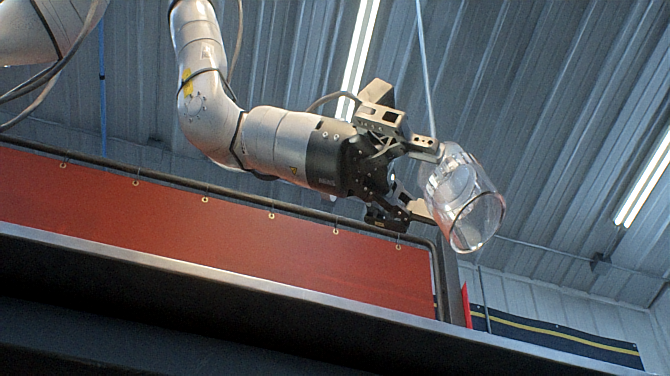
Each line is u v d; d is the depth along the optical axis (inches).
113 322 20.86
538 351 21.91
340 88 145.43
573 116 148.94
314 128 28.70
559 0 133.28
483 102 147.70
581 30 136.02
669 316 175.68
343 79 143.90
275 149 29.41
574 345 166.96
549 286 178.96
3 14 32.63
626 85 143.82
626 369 22.41
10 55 32.80
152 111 153.40
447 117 150.52
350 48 139.44
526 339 164.01
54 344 19.90
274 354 21.55
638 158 154.82
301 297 20.80
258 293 20.63
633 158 154.11
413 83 145.59
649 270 175.48
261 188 165.50
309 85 147.23
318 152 28.21
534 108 148.15
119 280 20.54
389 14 136.46
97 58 146.03
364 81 145.06
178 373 20.26
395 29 138.35
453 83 145.28
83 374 20.17
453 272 70.40
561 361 21.89
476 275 174.62
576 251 172.79
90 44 144.12
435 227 170.32
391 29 138.39
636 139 151.79
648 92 144.59
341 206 167.78
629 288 179.74
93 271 20.35
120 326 20.83
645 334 177.57
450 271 70.38
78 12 34.00
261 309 21.06
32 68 148.39
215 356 20.96
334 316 21.10
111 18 140.24
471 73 143.65
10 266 20.37
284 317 21.24
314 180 28.75
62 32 33.78
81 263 20.16
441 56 141.55
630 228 166.37
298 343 21.97
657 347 174.61
